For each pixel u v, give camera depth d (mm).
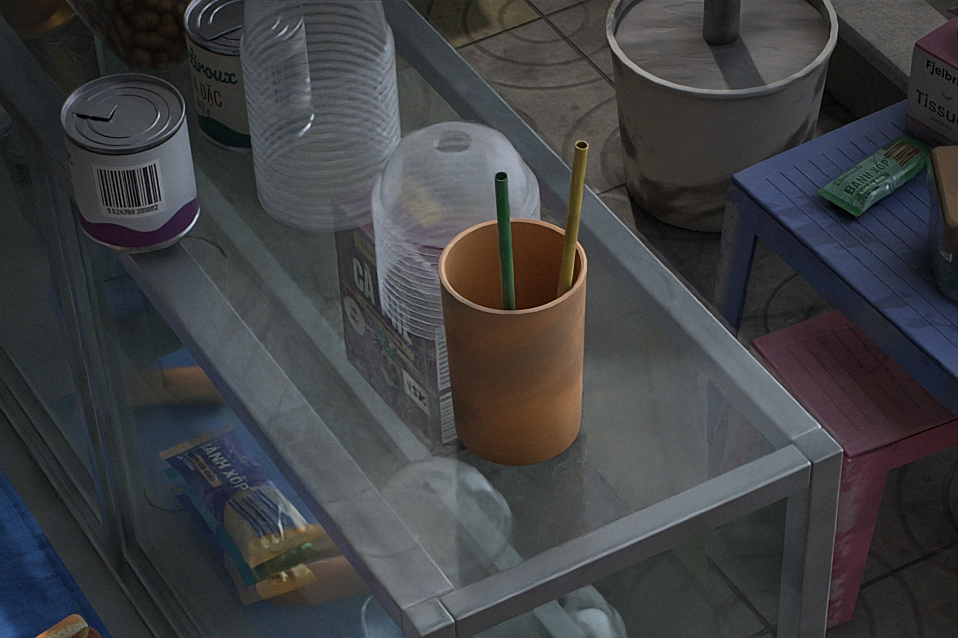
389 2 1814
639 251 1635
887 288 2924
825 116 3802
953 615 3162
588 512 3293
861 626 3154
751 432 3181
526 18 3978
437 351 1765
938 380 2860
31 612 2070
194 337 1594
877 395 3042
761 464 1509
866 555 3101
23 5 2166
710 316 1593
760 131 3495
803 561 1572
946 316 2889
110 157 1582
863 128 3111
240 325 1600
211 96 1670
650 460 1748
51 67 3931
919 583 3198
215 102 1672
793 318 3519
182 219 1637
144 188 1602
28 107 1780
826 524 1557
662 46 3529
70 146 1595
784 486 1510
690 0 3596
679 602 3188
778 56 3507
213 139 1698
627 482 1798
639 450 1758
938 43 3010
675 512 1508
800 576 1584
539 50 3925
